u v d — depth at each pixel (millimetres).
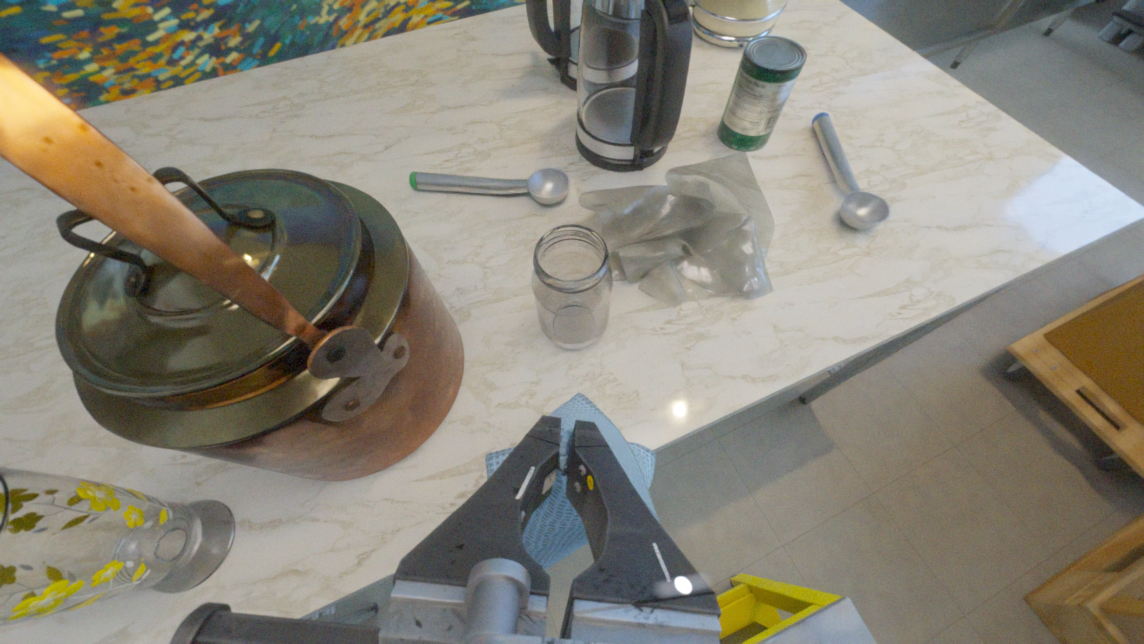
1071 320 1107
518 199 520
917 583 995
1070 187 516
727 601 870
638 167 531
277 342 223
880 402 1206
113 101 625
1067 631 908
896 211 502
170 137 585
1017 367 1197
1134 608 799
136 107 619
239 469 370
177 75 630
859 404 1204
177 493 361
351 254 251
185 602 323
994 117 581
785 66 463
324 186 279
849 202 493
